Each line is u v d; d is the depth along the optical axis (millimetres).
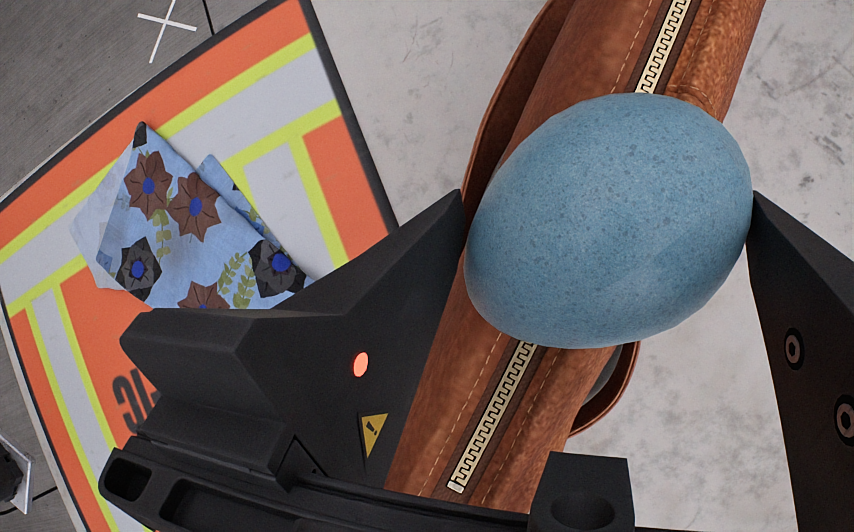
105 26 1276
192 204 388
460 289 188
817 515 72
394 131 356
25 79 1364
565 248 97
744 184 92
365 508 69
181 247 394
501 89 304
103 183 412
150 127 398
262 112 374
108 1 1270
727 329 316
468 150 346
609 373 335
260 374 66
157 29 1234
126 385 422
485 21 337
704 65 139
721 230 90
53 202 430
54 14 1323
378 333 96
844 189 292
